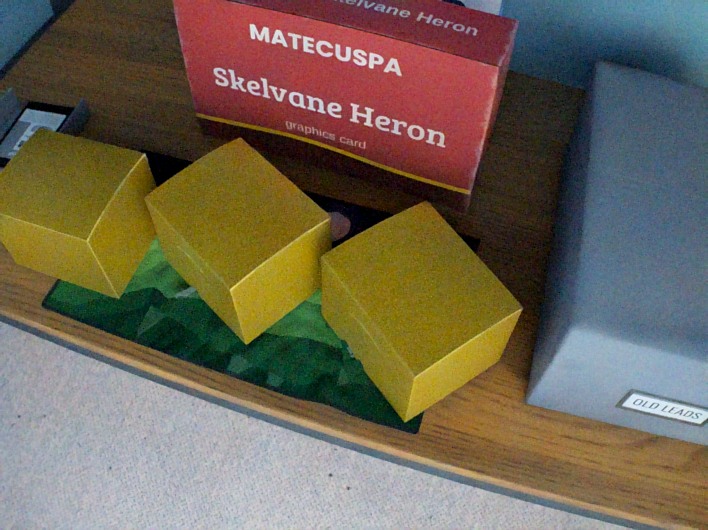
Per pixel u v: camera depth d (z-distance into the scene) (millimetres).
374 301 485
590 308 435
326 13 526
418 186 646
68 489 696
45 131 580
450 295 487
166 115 723
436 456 517
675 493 497
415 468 563
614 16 734
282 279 538
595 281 447
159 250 621
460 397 546
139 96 741
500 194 668
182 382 559
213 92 643
